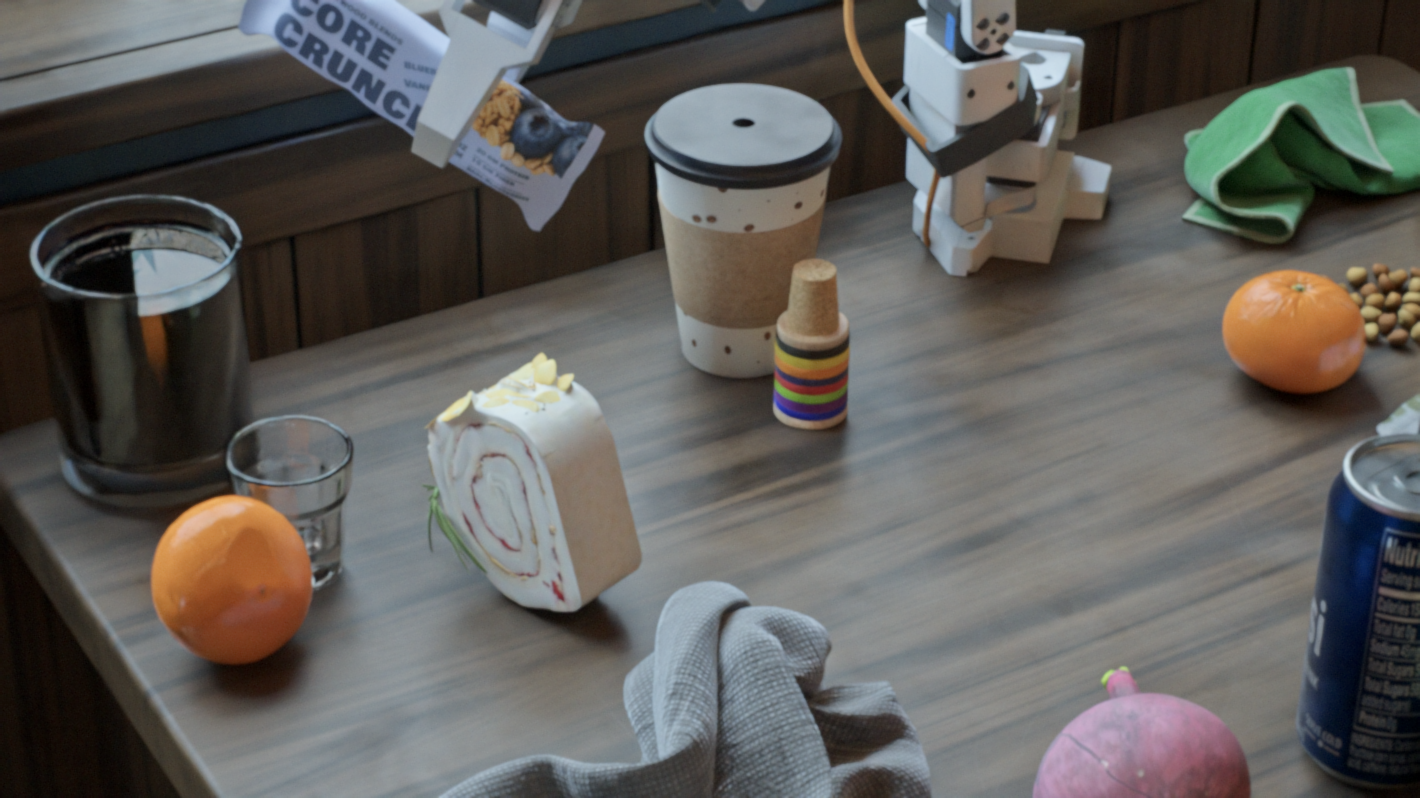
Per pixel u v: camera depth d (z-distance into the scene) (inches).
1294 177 57.17
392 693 44.52
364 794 42.56
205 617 43.82
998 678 45.01
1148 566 47.51
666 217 50.95
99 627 45.96
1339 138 57.82
